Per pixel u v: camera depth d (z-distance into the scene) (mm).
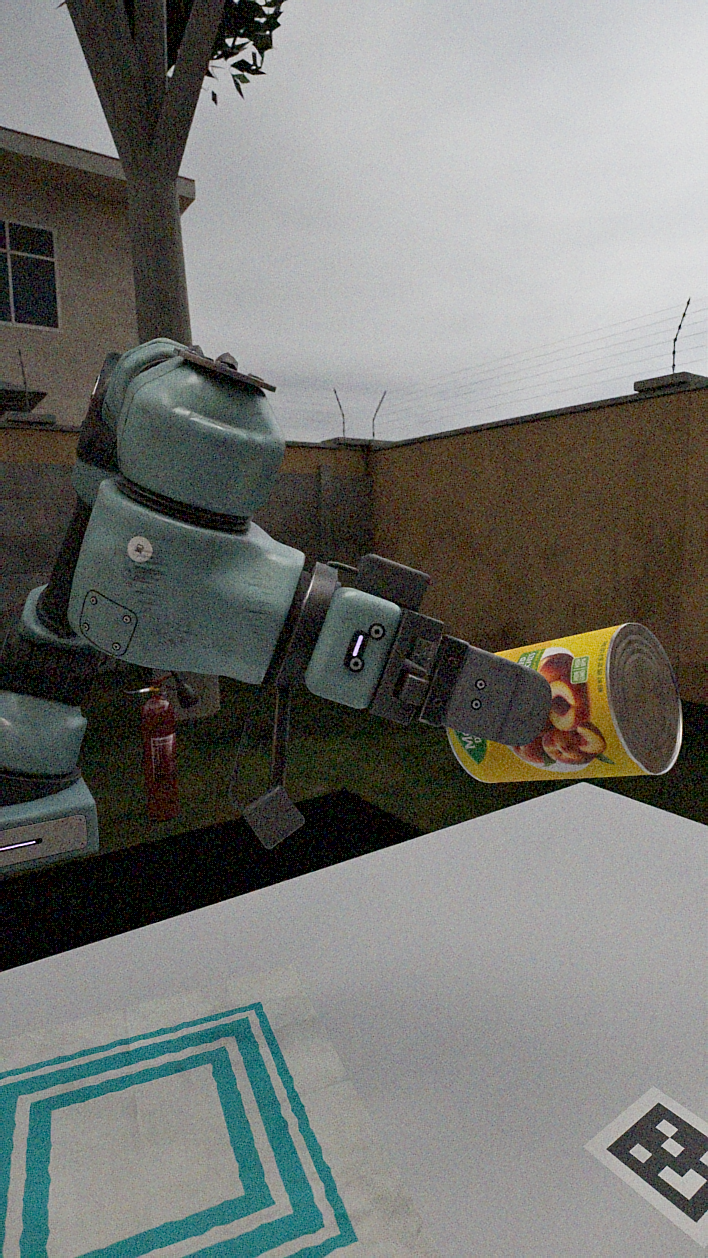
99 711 4603
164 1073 448
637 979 537
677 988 525
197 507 305
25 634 889
